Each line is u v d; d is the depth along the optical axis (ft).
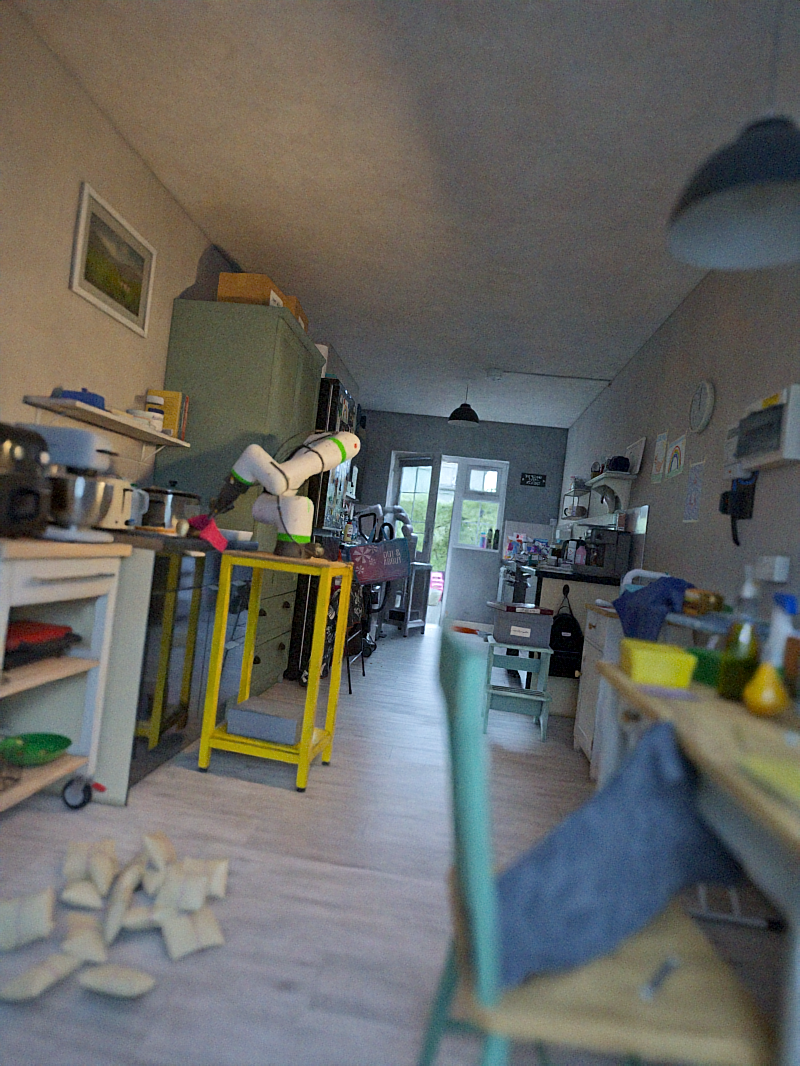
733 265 4.070
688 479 10.281
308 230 10.638
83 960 4.466
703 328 10.400
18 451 5.245
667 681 4.407
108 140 8.240
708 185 3.368
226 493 8.162
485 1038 2.515
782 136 3.238
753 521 7.796
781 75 6.257
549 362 16.311
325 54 6.672
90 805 6.779
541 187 8.624
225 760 8.489
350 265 11.829
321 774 8.388
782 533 7.053
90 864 5.194
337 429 13.475
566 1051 4.146
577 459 21.359
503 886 2.799
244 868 5.893
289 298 11.769
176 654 7.660
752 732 3.362
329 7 6.069
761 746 3.097
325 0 5.994
